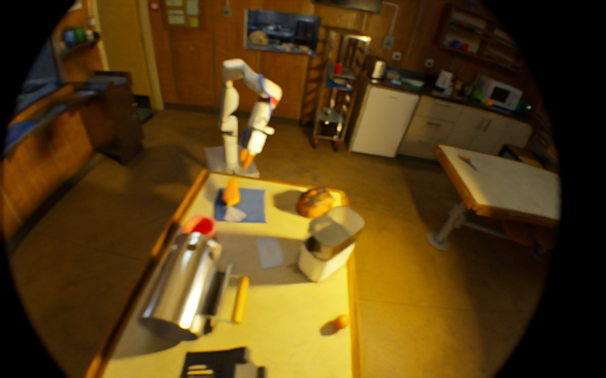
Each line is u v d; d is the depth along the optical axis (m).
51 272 1.520
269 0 2.572
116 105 2.123
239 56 3.024
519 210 1.337
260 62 3.044
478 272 1.869
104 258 1.672
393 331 1.484
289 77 3.122
